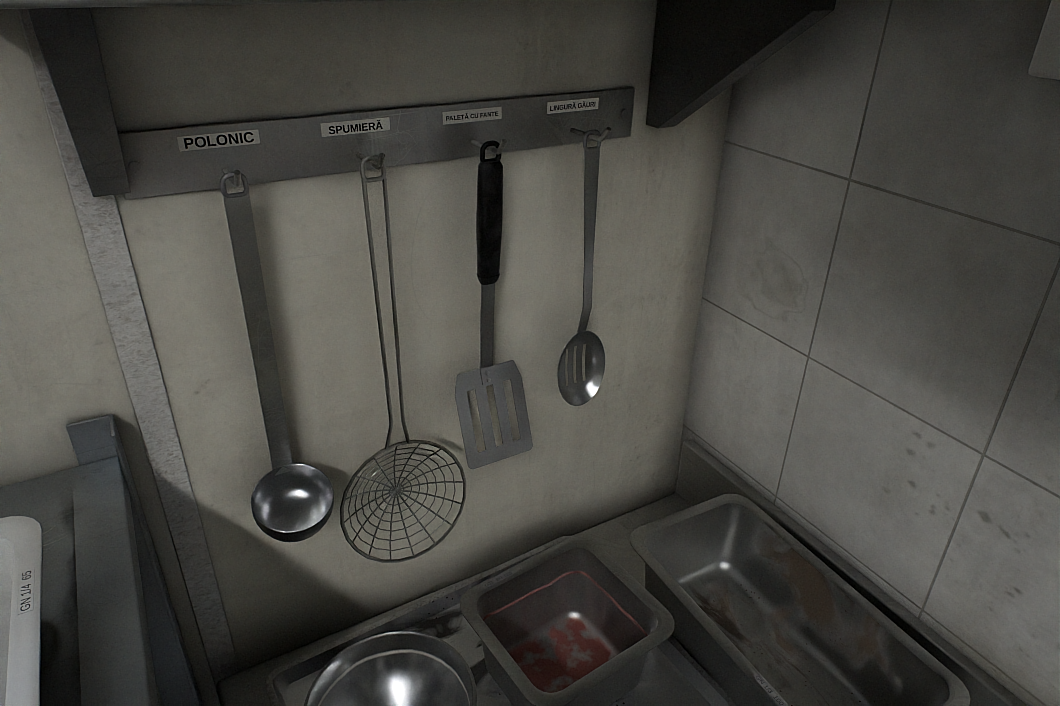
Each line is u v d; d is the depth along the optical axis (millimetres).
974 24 580
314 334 687
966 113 601
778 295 824
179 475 676
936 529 714
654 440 1017
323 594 831
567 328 845
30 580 425
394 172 658
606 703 737
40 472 614
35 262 547
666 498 1046
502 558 962
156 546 699
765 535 862
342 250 665
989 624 688
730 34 645
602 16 696
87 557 528
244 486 719
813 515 854
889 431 736
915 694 709
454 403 808
